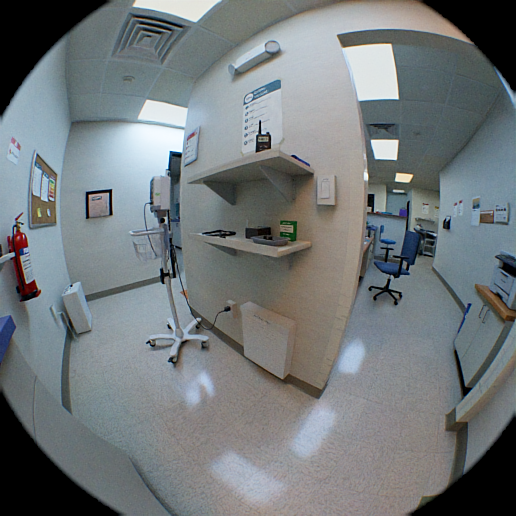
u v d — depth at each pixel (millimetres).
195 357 1117
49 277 687
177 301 1942
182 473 252
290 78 555
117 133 1407
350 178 540
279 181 626
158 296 2007
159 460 280
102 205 1548
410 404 527
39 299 441
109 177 1546
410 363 866
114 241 1803
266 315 865
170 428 505
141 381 763
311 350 784
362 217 543
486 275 798
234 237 774
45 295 551
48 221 714
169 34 362
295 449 463
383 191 5616
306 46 423
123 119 1358
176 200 5071
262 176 727
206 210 1156
